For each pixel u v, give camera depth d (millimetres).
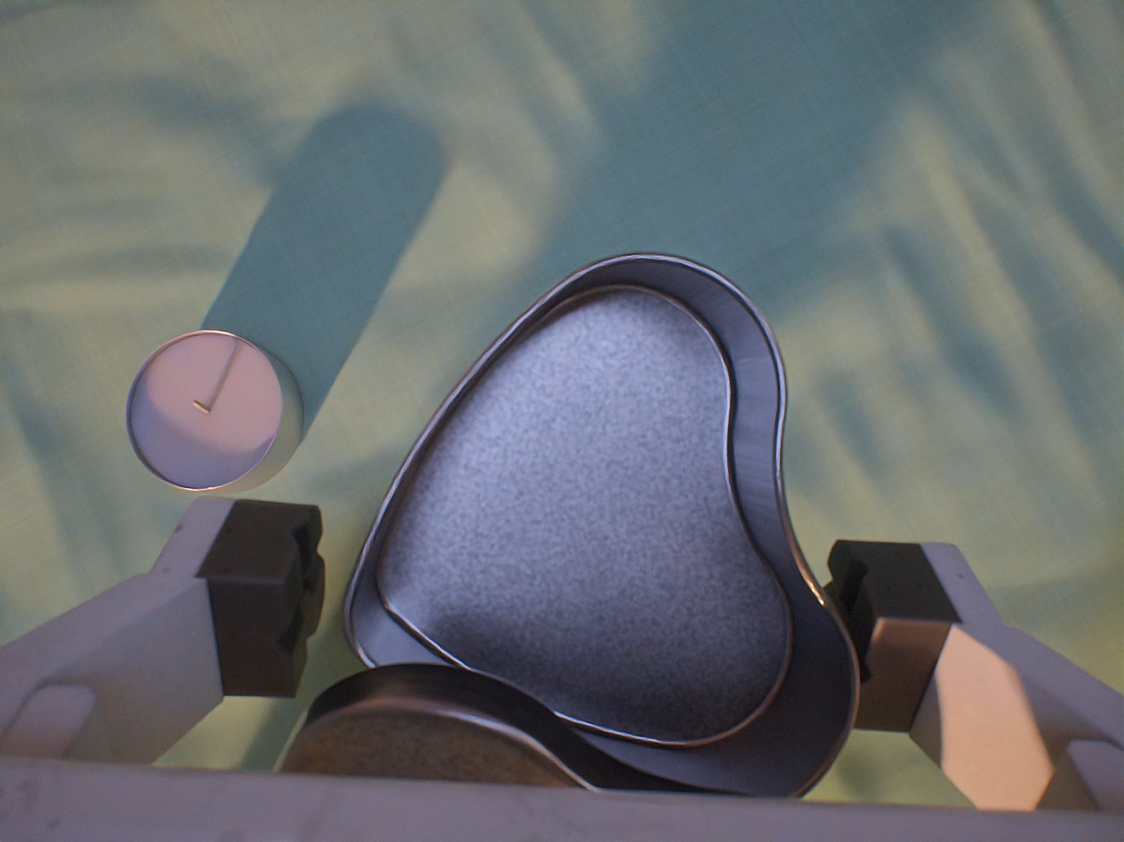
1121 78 231
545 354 125
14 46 247
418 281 233
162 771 67
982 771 100
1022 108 231
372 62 241
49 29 248
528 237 233
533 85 238
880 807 69
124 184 240
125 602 92
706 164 233
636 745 125
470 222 234
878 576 107
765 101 235
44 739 76
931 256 227
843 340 225
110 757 84
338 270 234
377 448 227
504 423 125
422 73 240
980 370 223
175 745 220
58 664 83
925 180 230
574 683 126
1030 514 218
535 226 233
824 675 114
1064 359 222
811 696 117
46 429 232
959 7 235
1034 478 219
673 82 237
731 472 126
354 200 237
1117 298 223
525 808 66
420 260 233
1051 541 216
